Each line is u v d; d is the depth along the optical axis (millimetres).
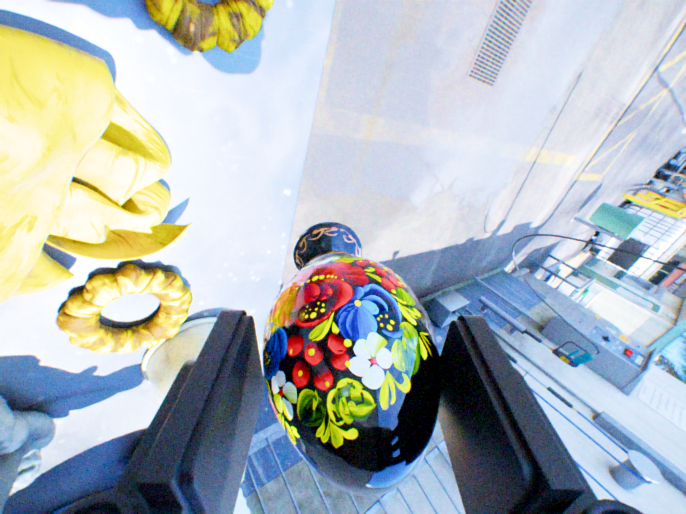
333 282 77
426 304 2902
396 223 1922
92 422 364
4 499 251
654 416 2463
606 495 1796
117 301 295
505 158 2293
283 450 1528
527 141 2348
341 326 68
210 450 52
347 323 68
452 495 1565
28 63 155
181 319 326
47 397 311
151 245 261
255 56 245
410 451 62
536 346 2815
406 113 1434
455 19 1292
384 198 1704
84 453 386
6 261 190
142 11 195
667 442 2269
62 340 286
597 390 2537
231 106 256
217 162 275
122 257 240
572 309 3077
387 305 73
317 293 75
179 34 197
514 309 3259
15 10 166
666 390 2791
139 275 274
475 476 62
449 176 1973
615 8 1997
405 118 1448
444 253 2635
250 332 75
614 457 1864
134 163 211
